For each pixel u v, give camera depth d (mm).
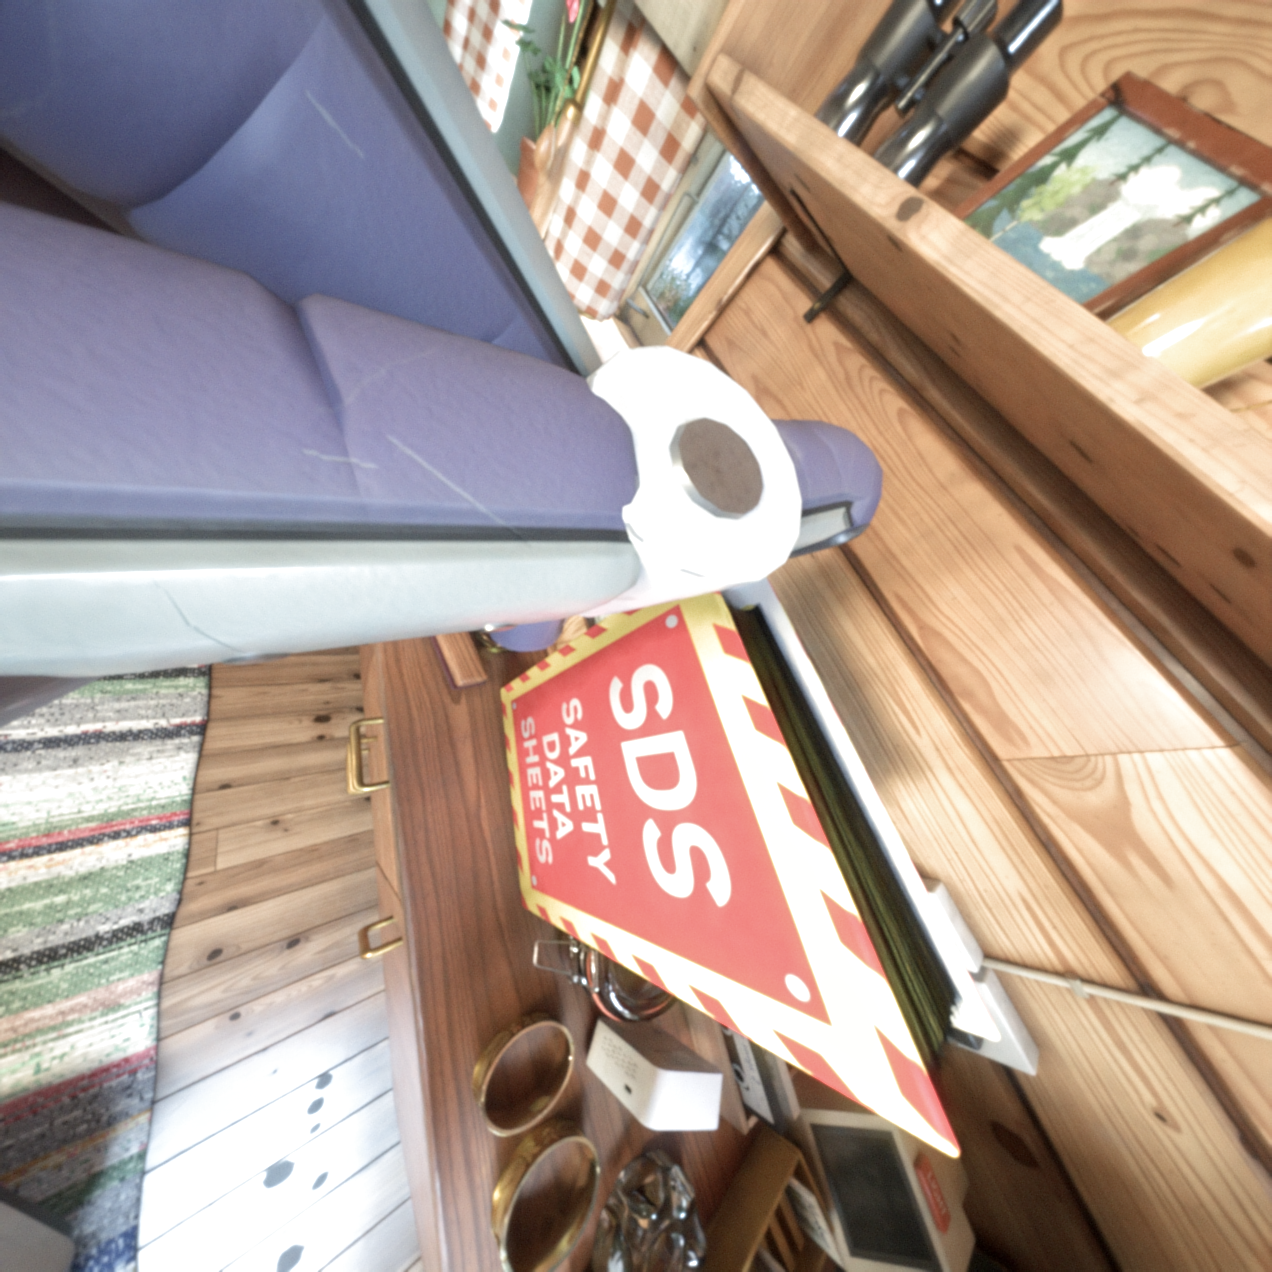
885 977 111
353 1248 579
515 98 850
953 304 222
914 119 276
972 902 363
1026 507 337
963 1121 375
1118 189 243
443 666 379
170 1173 531
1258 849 249
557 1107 272
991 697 347
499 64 711
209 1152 554
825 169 246
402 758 326
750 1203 289
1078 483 289
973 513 352
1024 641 329
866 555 424
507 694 386
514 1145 252
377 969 736
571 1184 257
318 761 843
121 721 710
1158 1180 285
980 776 355
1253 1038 253
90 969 571
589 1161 258
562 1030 279
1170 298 179
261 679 859
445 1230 221
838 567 447
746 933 146
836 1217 306
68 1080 522
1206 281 171
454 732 360
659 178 411
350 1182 605
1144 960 286
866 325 415
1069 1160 320
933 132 275
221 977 634
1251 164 212
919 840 394
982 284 190
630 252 466
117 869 628
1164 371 150
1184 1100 274
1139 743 284
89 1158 505
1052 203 260
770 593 207
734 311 546
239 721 804
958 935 349
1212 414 142
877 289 366
